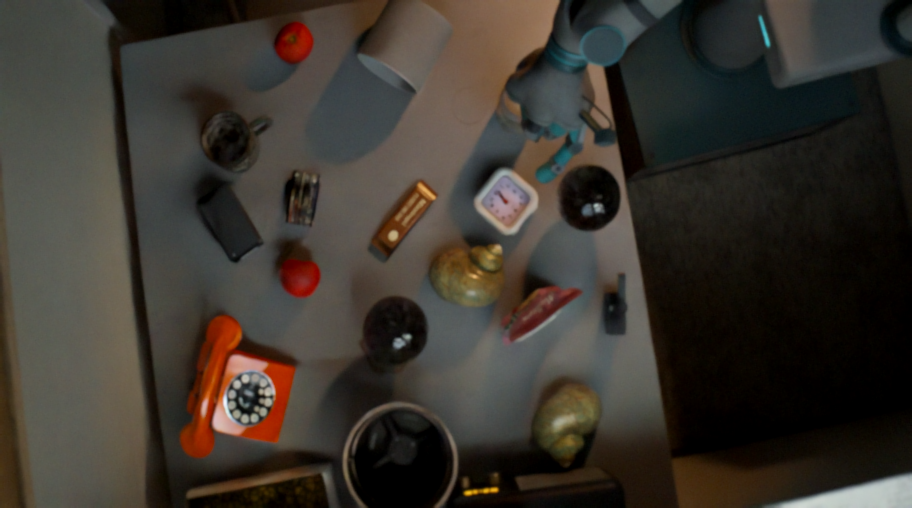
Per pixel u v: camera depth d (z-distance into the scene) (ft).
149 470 5.007
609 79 7.167
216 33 5.395
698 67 6.670
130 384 4.958
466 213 5.146
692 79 6.662
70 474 3.930
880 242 7.345
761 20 4.817
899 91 6.828
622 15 3.529
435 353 5.025
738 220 7.442
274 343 5.077
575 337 5.000
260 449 4.981
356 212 5.178
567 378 4.965
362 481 4.611
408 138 5.234
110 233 5.059
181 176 5.262
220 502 4.828
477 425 4.947
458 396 4.979
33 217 4.029
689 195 7.499
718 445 6.904
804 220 7.412
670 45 6.713
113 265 5.021
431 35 4.988
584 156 5.167
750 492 5.279
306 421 4.995
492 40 5.305
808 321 7.271
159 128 5.316
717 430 7.165
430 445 4.934
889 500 3.963
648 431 4.892
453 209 5.154
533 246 5.097
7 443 3.284
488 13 5.334
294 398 5.020
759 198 7.463
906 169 6.884
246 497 4.844
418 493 4.730
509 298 5.055
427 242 5.130
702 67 6.650
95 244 4.787
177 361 5.084
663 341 7.310
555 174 4.477
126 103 5.351
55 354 4.015
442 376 5.002
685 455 6.839
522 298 5.052
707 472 6.099
